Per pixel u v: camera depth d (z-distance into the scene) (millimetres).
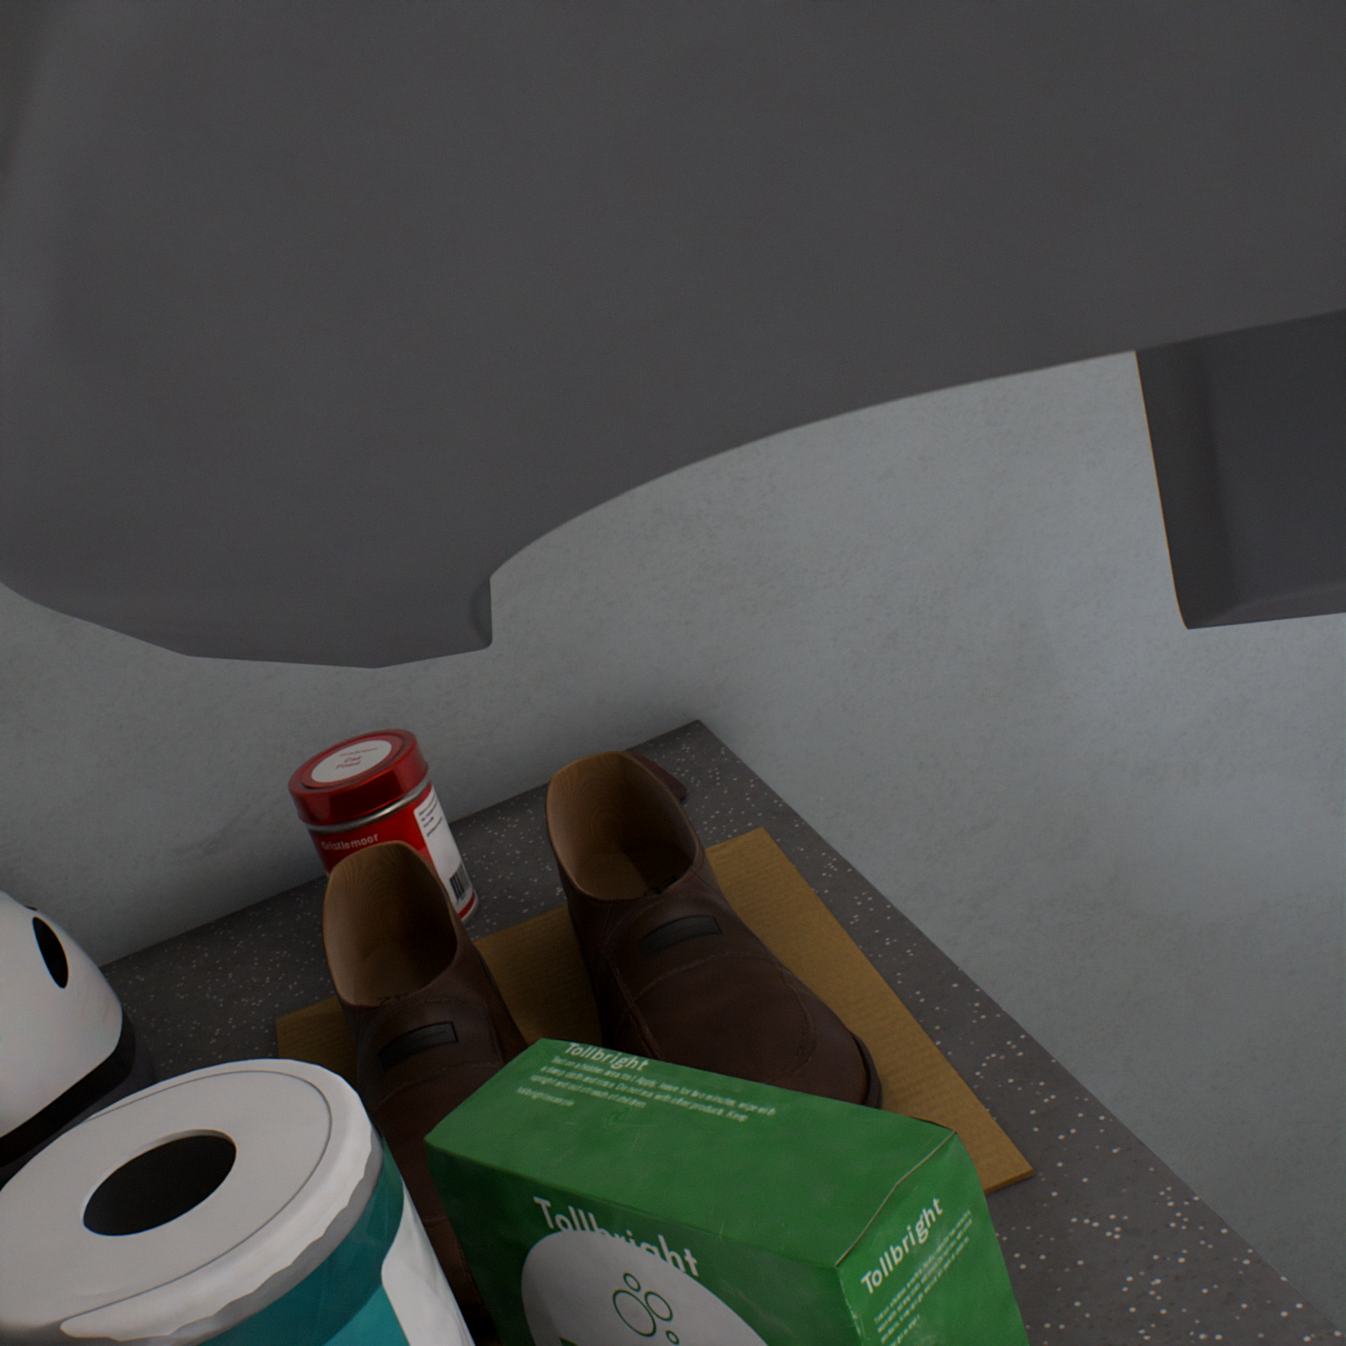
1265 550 107
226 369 61
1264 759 1236
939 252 55
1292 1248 1324
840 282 57
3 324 59
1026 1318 591
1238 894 1253
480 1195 542
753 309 58
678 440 68
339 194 51
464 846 1100
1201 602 125
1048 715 1200
